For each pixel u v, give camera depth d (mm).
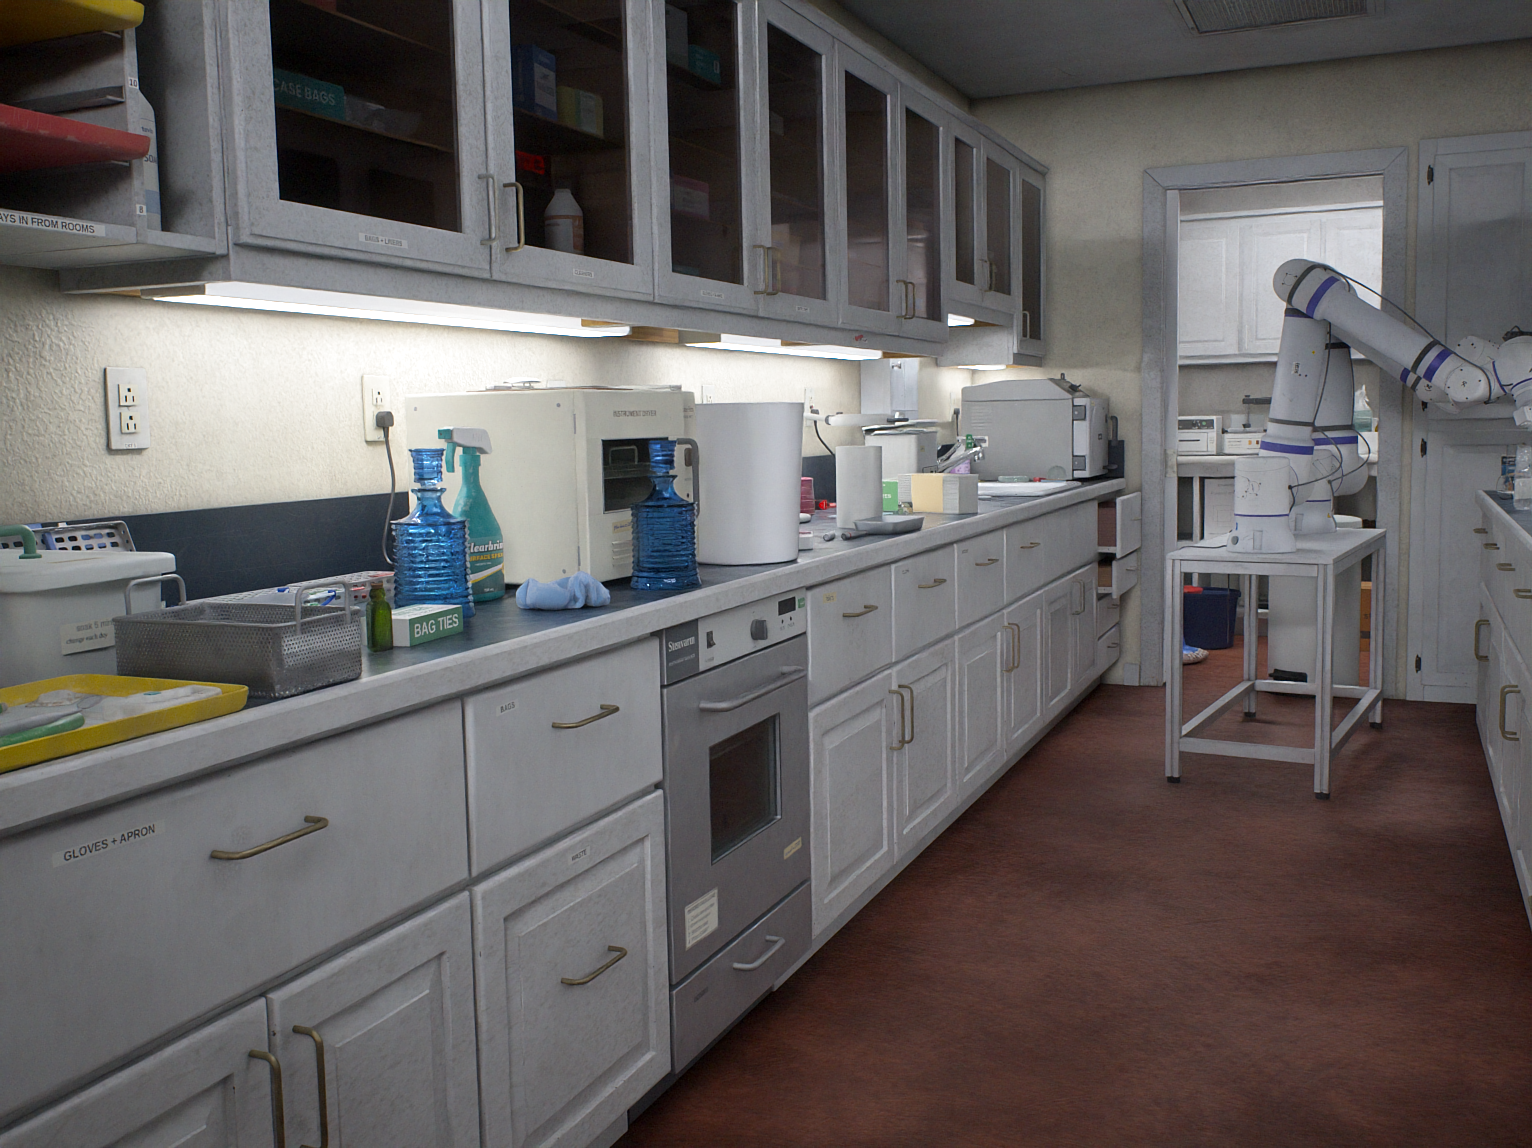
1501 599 3686
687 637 2279
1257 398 7285
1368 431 7090
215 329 2193
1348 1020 2671
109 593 1573
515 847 1839
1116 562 5468
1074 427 5537
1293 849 3712
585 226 2831
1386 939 3073
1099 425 5646
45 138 1522
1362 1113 2319
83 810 1253
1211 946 3054
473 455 2210
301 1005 1480
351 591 2122
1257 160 5581
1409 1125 2277
